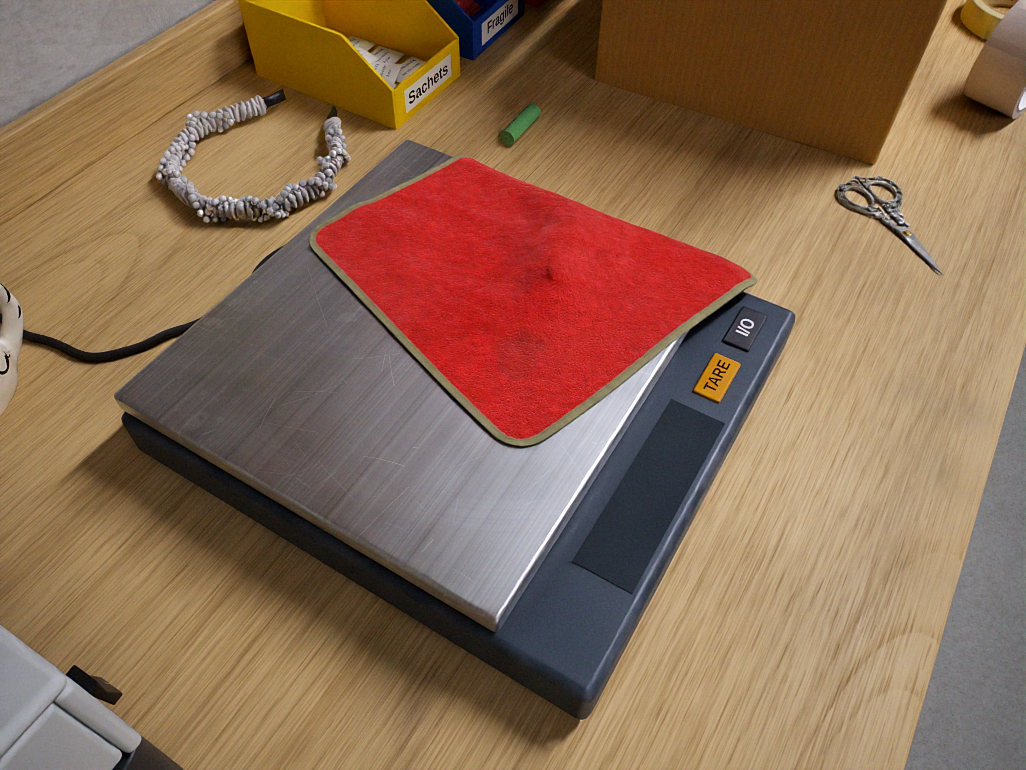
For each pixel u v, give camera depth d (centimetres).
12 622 45.1
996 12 83.0
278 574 47.1
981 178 70.5
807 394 55.8
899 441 53.5
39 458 51.6
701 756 41.4
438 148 71.9
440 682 43.5
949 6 88.7
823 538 49.1
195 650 44.3
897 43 63.3
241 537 48.5
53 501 49.8
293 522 44.5
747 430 53.8
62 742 27.4
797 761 41.3
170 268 62.2
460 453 45.0
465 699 43.0
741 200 68.2
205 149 71.3
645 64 74.9
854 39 64.6
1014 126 75.3
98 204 66.6
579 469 44.5
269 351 49.3
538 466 44.6
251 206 64.2
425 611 42.4
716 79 72.6
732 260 63.7
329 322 50.8
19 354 56.8
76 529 48.7
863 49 64.9
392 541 41.7
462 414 46.6
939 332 59.4
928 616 46.2
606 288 52.2
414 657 44.3
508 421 46.1
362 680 43.5
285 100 76.0
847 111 69.0
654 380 48.9
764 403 55.2
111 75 67.7
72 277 61.5
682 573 47.5
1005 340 59.1
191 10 74.8
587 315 50.9
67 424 53.3
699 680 43.8
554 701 41.3
